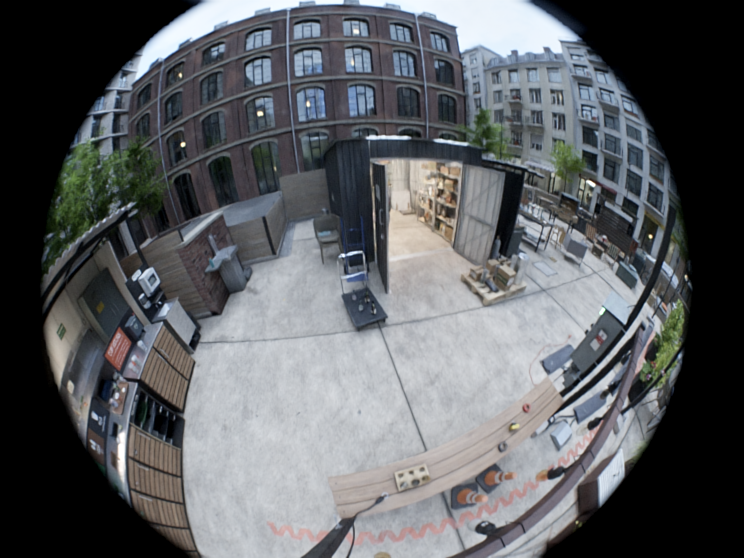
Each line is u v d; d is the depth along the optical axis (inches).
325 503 39.91
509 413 34.59
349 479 27.93
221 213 139.78
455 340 98.62
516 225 136.84
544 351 80.80
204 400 70.06
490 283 120.85
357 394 79.63
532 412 32.44
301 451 57.82
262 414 69.83
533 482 29.48
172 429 49.11
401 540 25.00
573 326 87.90
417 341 100.99
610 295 28.00
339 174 119.07
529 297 117.79
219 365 89.36
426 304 123.01
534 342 87.41
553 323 94.67
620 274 113.93
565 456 30.74
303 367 91.64
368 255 161.36
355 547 23.02
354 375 87.61
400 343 100.96
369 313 111.10
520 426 30.72
